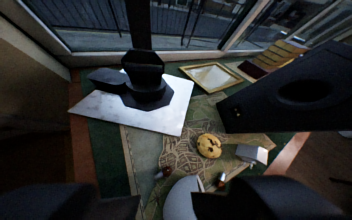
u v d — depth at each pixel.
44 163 0.566
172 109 0.318
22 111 0.350
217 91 0.444
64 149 0.624
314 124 0.141
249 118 0.239
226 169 0.246
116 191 0.183
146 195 0.187
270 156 0.295
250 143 0.309
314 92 0.193
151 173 0.210
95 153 0.212
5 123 0.356
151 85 0.265
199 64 0.546
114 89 0.302
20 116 0.368
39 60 0.234
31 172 0.534
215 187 0.218
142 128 0.259
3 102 0.289
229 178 0.235
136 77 0.232
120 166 0.207
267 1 0.421
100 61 0.375
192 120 0.319
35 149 0.596
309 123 0.146
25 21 0.217
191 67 0.508
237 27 0.528
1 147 0.530
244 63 0.620
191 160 0.242
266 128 0.202
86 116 0.259
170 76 0.430
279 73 0.190
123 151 0.225
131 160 0.217
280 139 0.345
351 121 0.115
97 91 0.302
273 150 0.311
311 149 1.055
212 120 0.336
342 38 1.493
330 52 0.134
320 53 0.143
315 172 0.891
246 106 0.253
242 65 0.635
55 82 0.295
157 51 0.464
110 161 0.209
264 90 0.214
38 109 0.372
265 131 0.203
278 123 0.183
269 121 0.198
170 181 0.208
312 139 1.155
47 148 0.611
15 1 0.191
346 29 1.421
